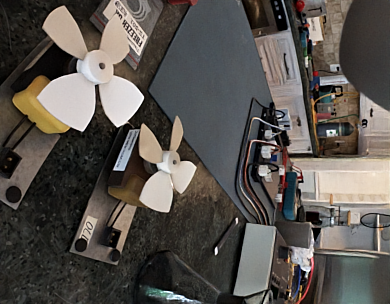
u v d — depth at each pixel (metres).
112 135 0.253
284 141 0.886
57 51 0.170
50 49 0.165
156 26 0.316
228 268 0.501
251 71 0.643
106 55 0.173
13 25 0.167
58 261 0.198
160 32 0.323
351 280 2.095
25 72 0.157
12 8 0.166
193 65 0.389
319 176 2.512
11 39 0.166
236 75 0.549
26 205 0.178
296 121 2.159
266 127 0.708
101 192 0.234
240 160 0.563
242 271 0.523
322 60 2.332
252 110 0.645
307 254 1.334
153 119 0.308
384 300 1.942
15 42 0.168
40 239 0.185
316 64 2.391
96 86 0.201
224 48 0.495
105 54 0.172
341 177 2.411
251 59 0.645
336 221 2.912
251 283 0.502
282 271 0.600
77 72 0.167
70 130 0.181
